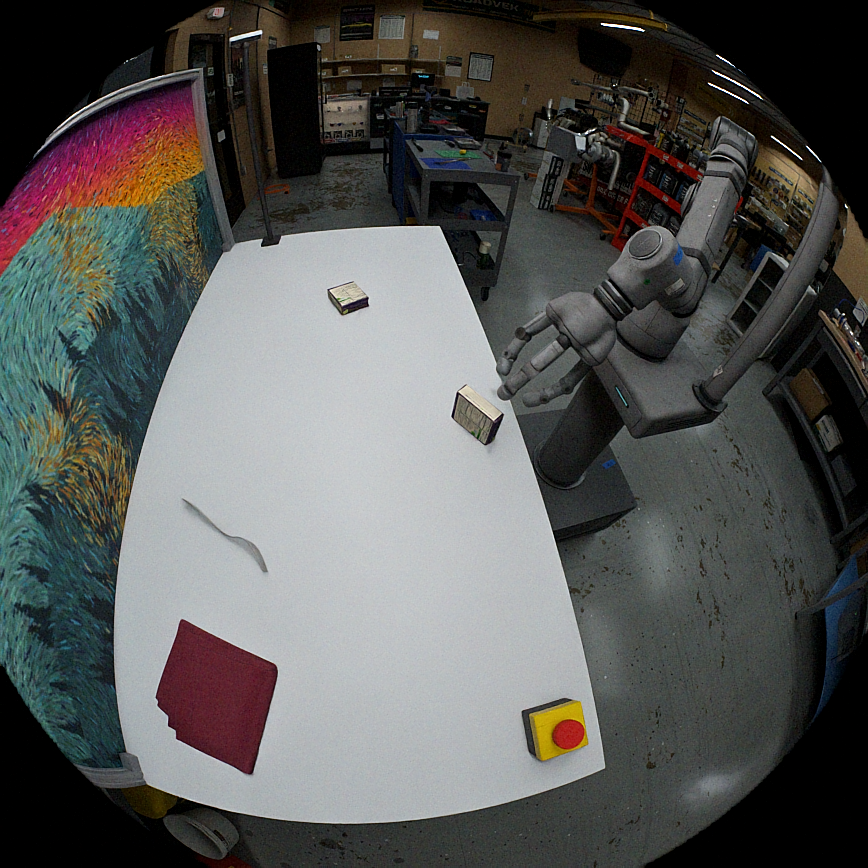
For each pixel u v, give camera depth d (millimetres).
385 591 481
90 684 274
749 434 1781
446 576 499
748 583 1242
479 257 1957
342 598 470
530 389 1808
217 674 379
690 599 1221
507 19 3310
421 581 493
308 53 2273
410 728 376
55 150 161
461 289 890
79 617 313
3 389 220
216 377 679
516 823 734
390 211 2976
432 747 362
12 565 203
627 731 926
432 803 312
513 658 436
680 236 401
